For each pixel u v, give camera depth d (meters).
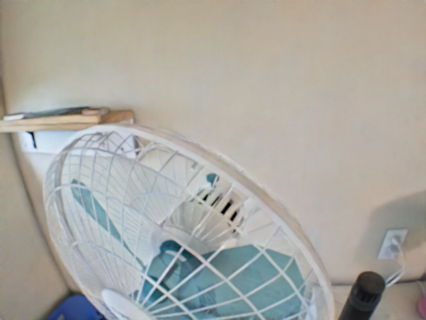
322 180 0.585
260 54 0.511
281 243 0.672
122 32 0.542
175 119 0.599
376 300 0.388
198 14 0.501
